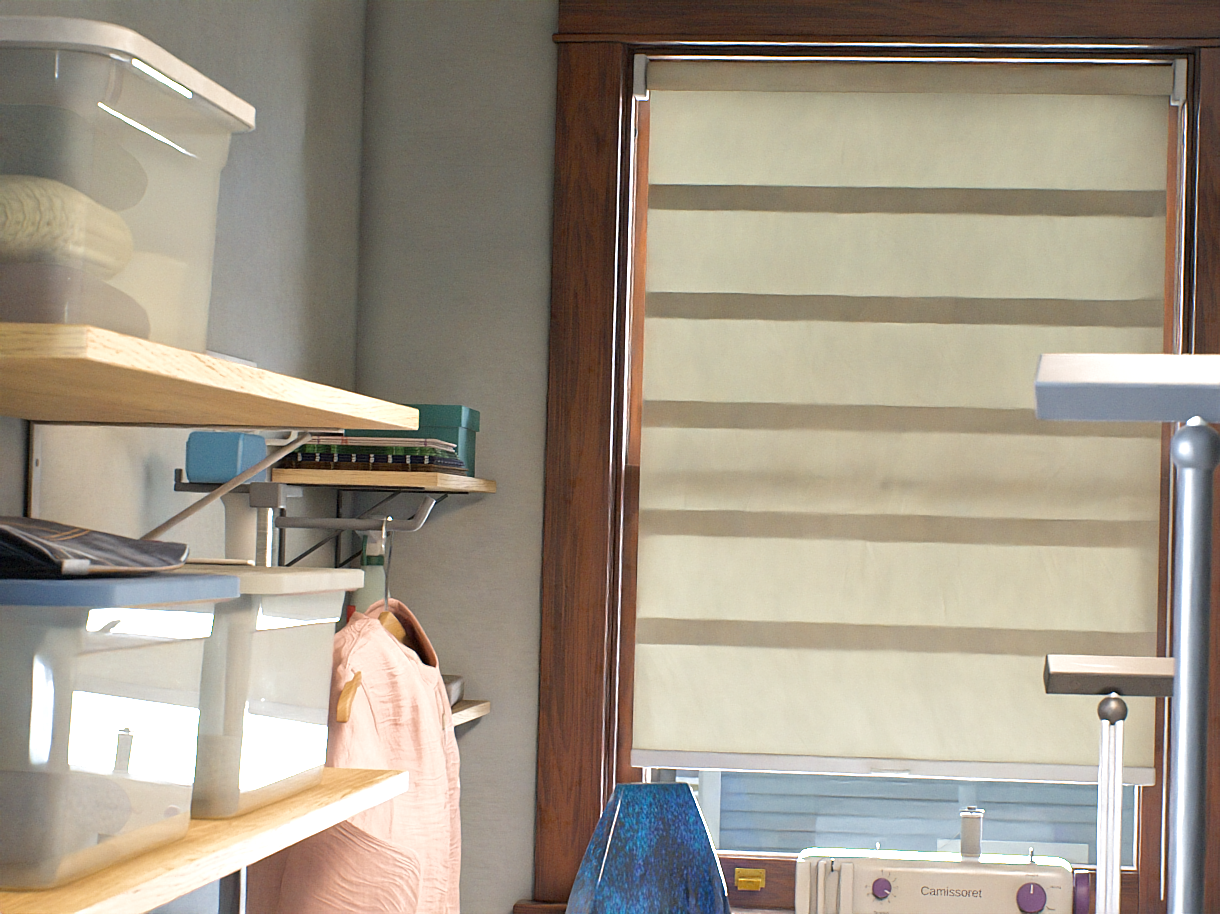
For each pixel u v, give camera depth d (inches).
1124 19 164.81
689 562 168.06
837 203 167.83
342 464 149.27
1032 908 151.46
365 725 113.15
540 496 168.64
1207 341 163.87
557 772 167.33
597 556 167.42
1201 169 164.17
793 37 166.70
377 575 163.27
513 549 168.74
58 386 80.43
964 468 166.49
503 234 169.32
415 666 118.11
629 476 169.28
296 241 153.48
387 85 170.34
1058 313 166.19
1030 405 166.22
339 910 110.35
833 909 153.21
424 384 169.60
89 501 117.29
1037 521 165.89
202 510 135.30
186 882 76.25
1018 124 166.84
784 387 167.83
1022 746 165.58
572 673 167.39
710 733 167.60
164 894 74.09
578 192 168.13
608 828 150.80
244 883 145.38
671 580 168.15
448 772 122.75
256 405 89.66
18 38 69.25
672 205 168.91
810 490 167.44
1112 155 166.19
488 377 169.18
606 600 167.31
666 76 167.41
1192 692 60.64
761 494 167.76
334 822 94.94
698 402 168.31
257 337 145.29
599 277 167.86
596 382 167.71
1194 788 60.59
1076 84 164.84
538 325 168.94
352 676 114.38
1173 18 164.50
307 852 111.13
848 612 166.95
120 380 75.99
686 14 167.64
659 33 167.79
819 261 167.86
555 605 167.61
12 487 107.52
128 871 74.56
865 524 166.98
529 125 169.32
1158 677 104.54
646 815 151.97
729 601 167.74
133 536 123.82
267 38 145.86
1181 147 167.84
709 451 168.16
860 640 166.78
